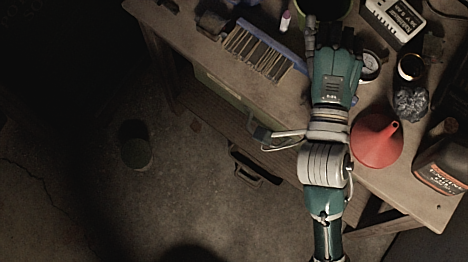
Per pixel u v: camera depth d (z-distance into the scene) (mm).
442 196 990
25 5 1360
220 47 1000
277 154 1573
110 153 1649
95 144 1647
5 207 1501
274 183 1712
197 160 1705
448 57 1093
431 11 1119
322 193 767
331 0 1028
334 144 766
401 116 1003
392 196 971
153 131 1705
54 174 1581
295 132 780
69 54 1361
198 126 1741
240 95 992
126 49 1555
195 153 1711
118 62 1544
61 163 1599
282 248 1666
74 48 1367
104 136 1663
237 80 985
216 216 1658
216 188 1688
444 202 986
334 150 752
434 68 1077
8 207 1504
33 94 1650
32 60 1360
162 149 1692
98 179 1612
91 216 1567
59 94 1634
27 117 1334
